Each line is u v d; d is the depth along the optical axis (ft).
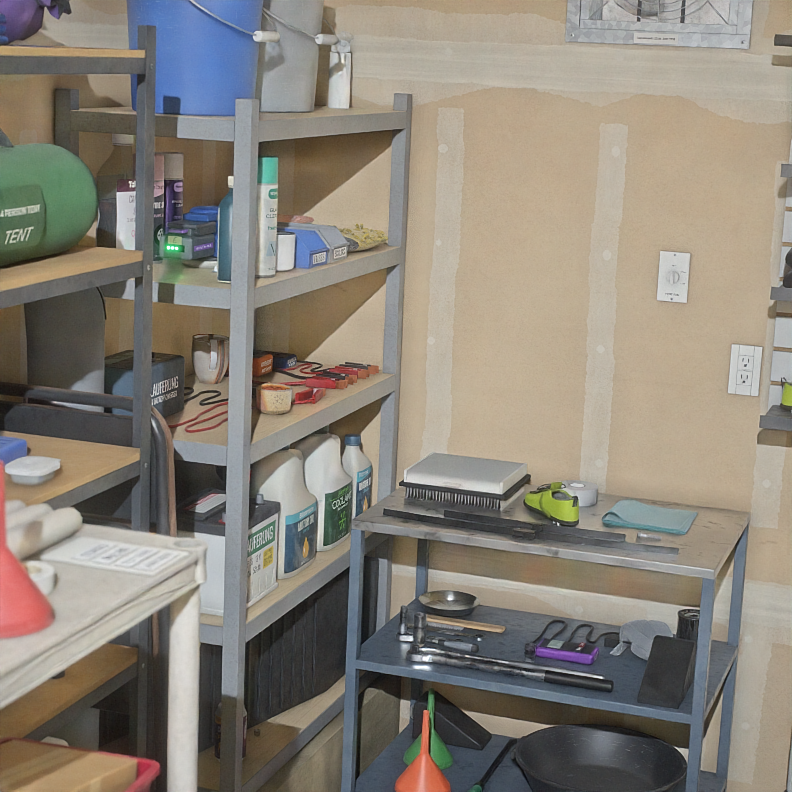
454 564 14.013
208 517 11.477
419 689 14.187
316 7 11.994
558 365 13.428
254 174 10.695
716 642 13.290
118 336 12.174
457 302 13.616
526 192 13.275
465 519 12.521
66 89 10.959
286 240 11.625
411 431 13.938
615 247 13.116
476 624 13.287
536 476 13.647
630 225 13.048
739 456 13.074
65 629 5.192
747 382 12.935
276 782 12.035
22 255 8.577
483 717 14.162
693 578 13.360
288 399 11.981
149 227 9.371
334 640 13.359
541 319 13.410
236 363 10.890
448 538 12.177
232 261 10.777
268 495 12.172
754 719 13.392
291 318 14.120
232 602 11.198
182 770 6.211
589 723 13.858
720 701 13.459
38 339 10.497
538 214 13.273
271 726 12.594
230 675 11.297
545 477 13.623
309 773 12.496
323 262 12.171
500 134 13.264
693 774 11.869
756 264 12.782
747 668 13.340
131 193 11.262
